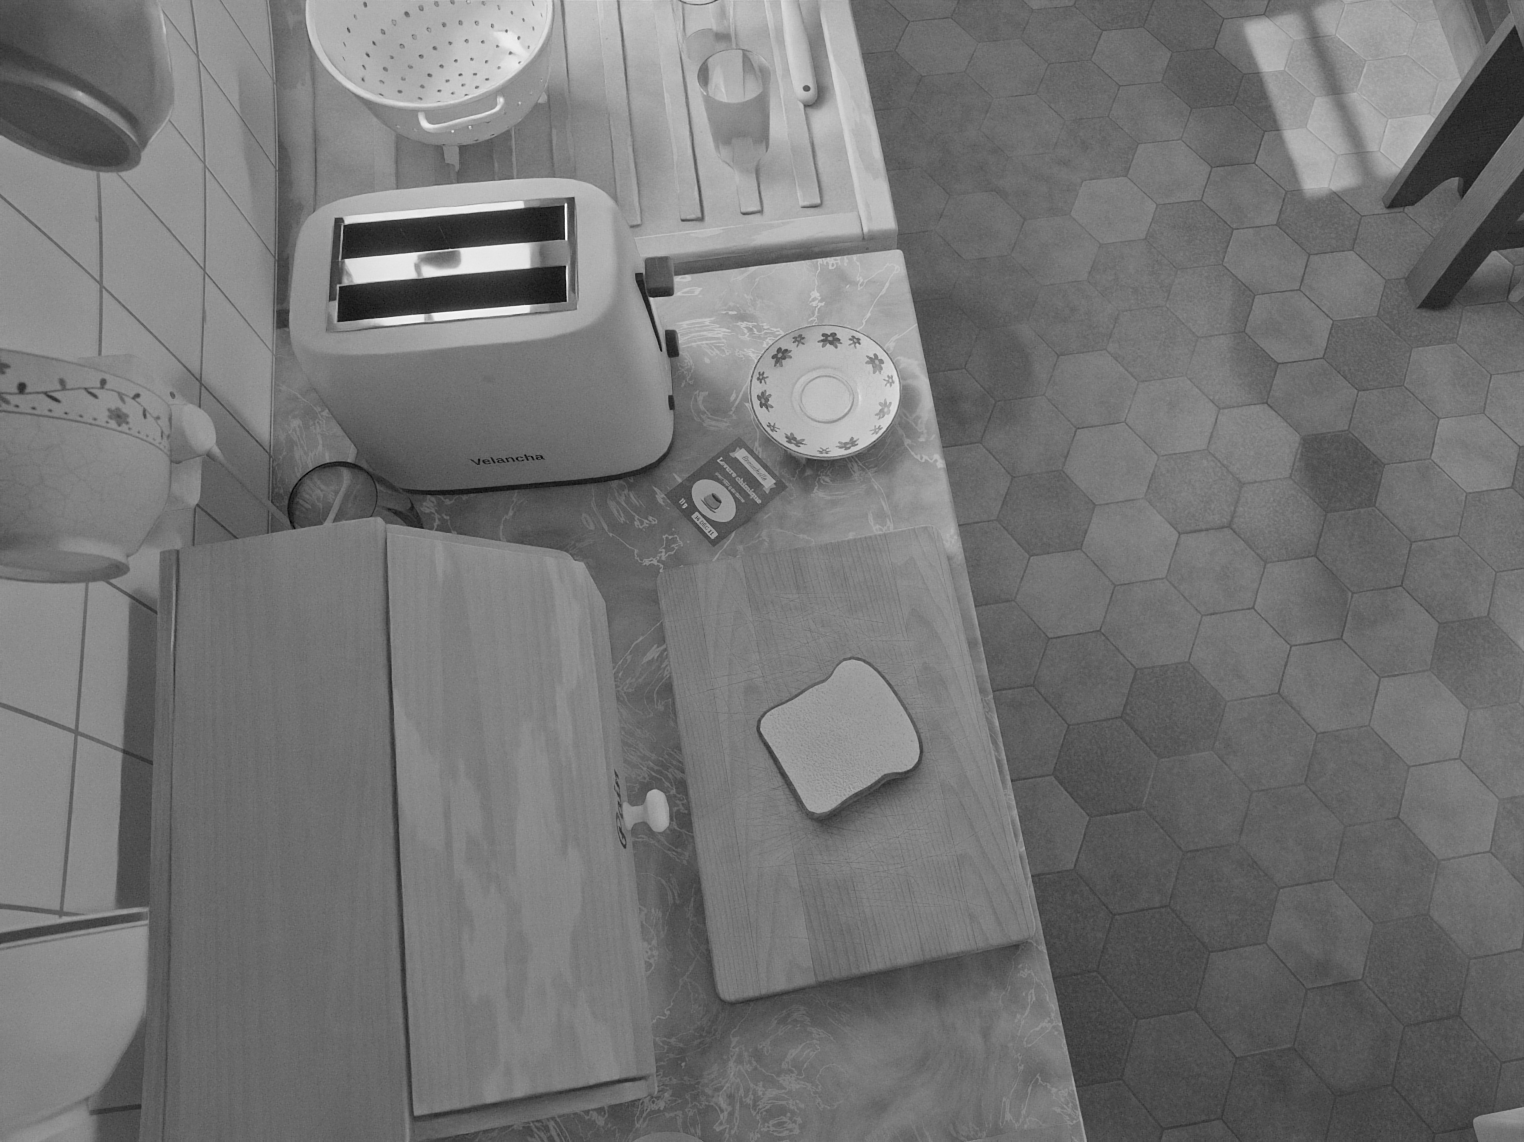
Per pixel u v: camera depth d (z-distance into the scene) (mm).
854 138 1060
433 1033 618
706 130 1073
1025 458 1935
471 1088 620
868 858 816
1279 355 2018
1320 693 1810
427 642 697
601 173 1053
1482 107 1920
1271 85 2229
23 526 315
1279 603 1859
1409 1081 1620
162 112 400
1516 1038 1644
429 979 627
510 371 774
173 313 803
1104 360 2004
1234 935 1681
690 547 917
